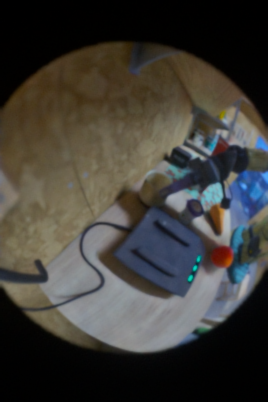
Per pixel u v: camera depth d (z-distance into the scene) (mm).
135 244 158
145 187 231
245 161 85
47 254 136
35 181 74
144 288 149
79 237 208
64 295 106
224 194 140
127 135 162
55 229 136
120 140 157
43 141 60
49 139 64
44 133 55
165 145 383
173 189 175
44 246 123
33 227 91
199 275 156
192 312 79
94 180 166
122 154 188
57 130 66
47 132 58
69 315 68
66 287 122
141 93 106
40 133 51
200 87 97
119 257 142
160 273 127
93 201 198
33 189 75
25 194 67
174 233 163
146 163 322
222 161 127
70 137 84
